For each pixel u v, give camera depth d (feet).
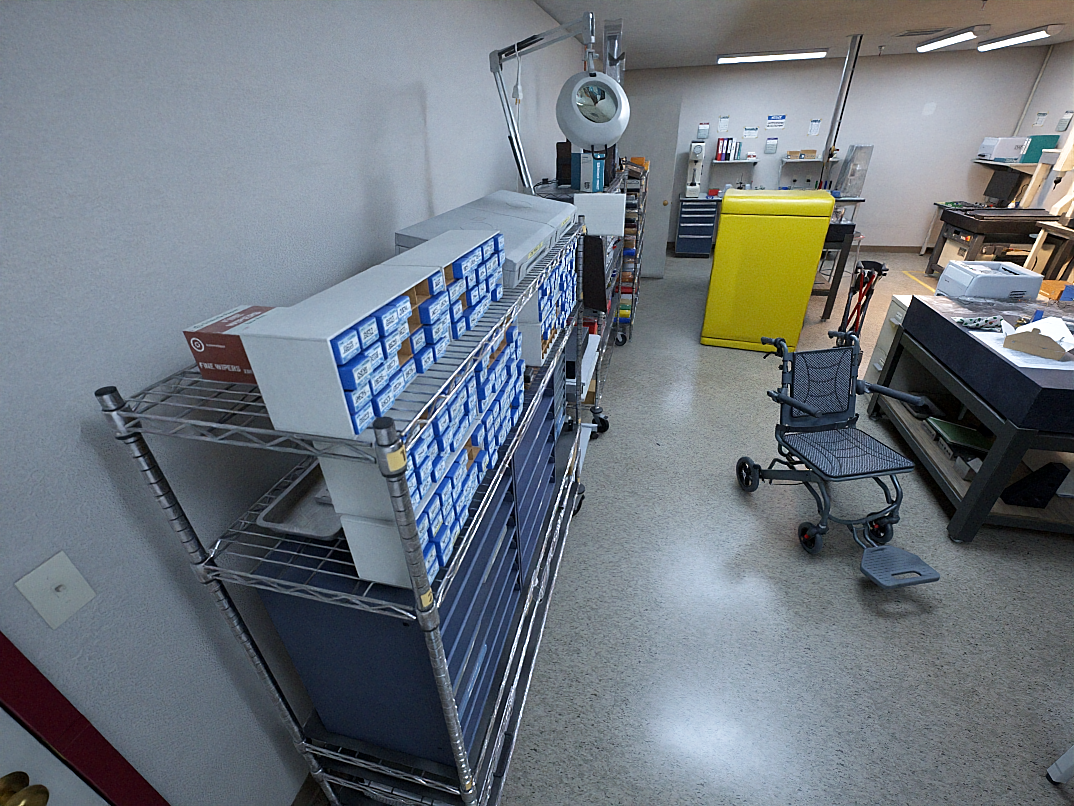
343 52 4.379
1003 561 7.336
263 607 4.058
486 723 3.803
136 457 2.317
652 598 6.949
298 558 2.958
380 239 5.244
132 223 2.767
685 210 23.028
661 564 7.479
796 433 7.959
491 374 3.226
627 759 5.197
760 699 5.695
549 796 4.931
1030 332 6.900
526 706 5.704
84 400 2.614
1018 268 9.431
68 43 2.398
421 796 4.143
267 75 3.587
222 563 3.605
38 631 2.508
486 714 3.861
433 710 3.170
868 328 15.537
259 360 1.817
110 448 2.766
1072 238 14.600
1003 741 5.241
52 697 2.565
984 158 20.305
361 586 2.761
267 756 4.276
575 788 4.984
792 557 7.523
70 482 2.586
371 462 1.935
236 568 3.739
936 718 5.460
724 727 5.443
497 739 4.156
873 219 23.501
